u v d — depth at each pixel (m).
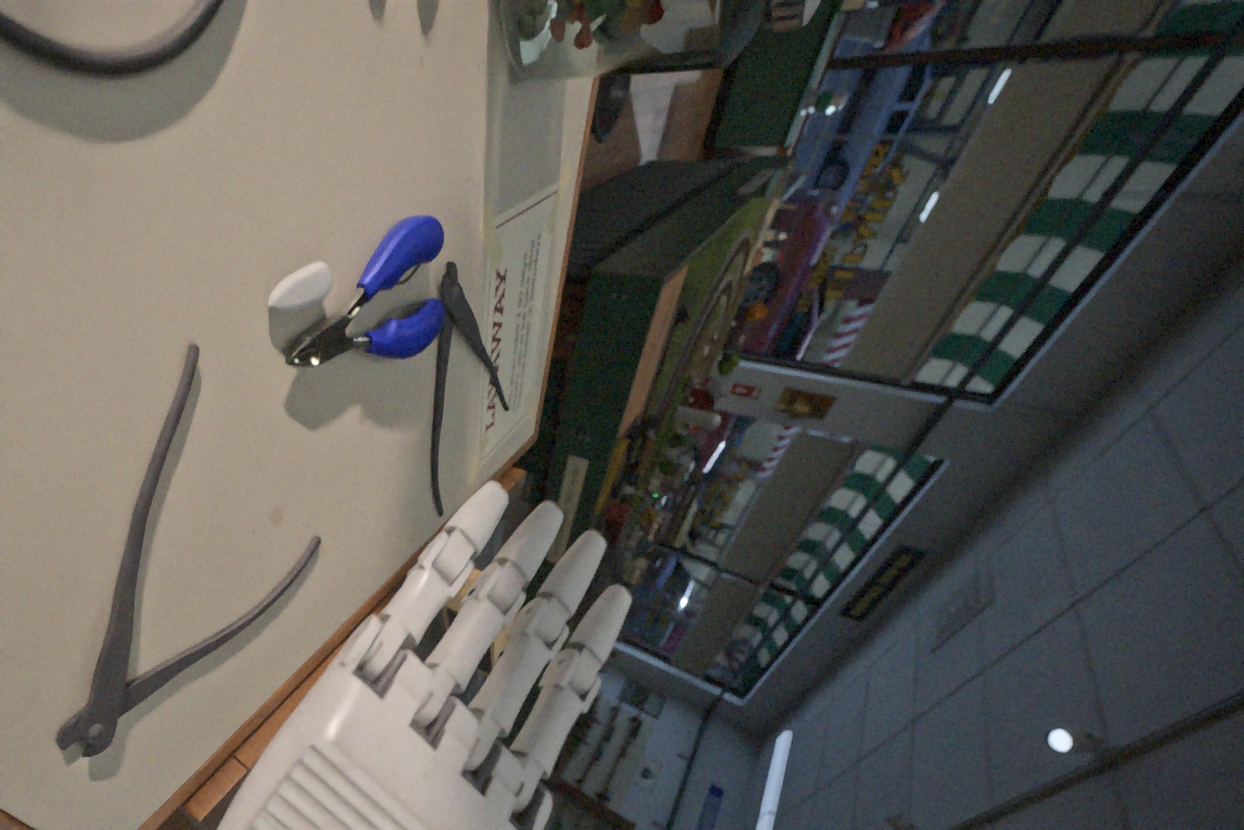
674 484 5.171
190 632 0.291
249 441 0.270
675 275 1.378
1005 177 3.192
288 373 0.273
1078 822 2.193
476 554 0.148
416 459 0.423
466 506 0.148
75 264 0.176
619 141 2.461
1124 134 3.532
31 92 0.150
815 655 5.687
